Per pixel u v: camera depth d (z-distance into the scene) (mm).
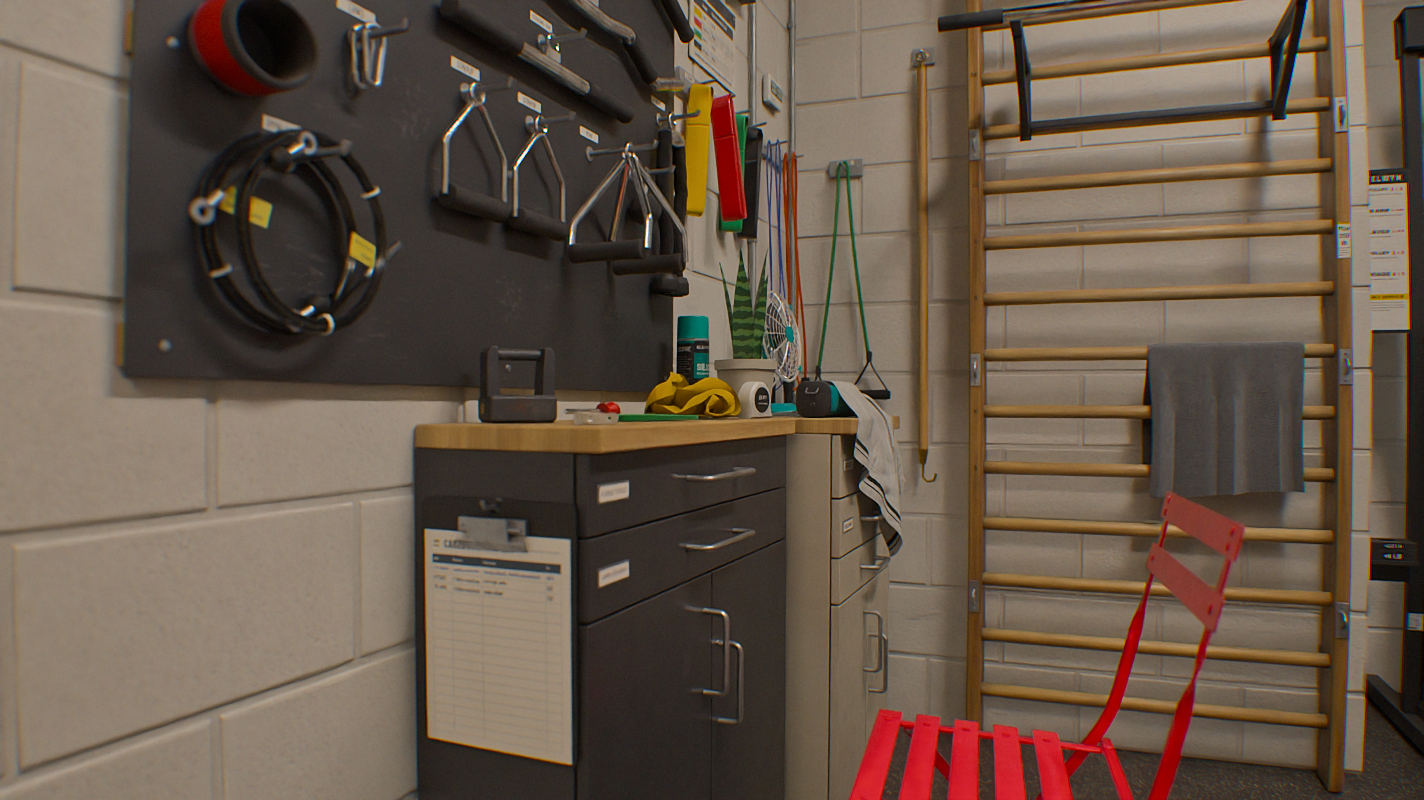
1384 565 2412
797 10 2739
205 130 870
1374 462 2813
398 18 1123
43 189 741
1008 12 2004
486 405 1222
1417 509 2385
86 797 771
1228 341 2287
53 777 745
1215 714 2186
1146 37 2360
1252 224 2164
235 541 925
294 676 995
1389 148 2793
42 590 741
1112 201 2396
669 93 1872
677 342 1800
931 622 2580
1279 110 2113
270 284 948
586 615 1082
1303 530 2123
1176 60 2227
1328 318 2138
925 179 2540
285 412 988
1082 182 2314
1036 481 2472
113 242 801
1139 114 2233
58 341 755
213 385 907
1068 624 2437
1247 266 2274
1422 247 2381
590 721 1083
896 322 2623
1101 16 2307
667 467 1284
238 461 931
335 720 1051
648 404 1638
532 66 1375
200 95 864
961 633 2547
